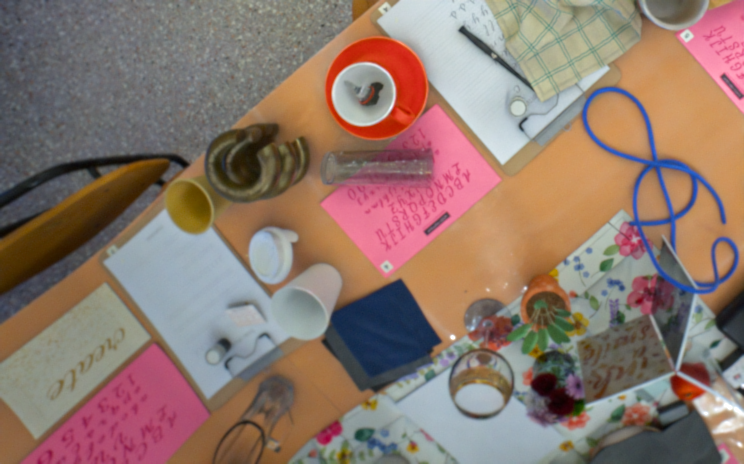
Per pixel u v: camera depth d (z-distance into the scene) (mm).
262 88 1610
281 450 832
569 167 851
